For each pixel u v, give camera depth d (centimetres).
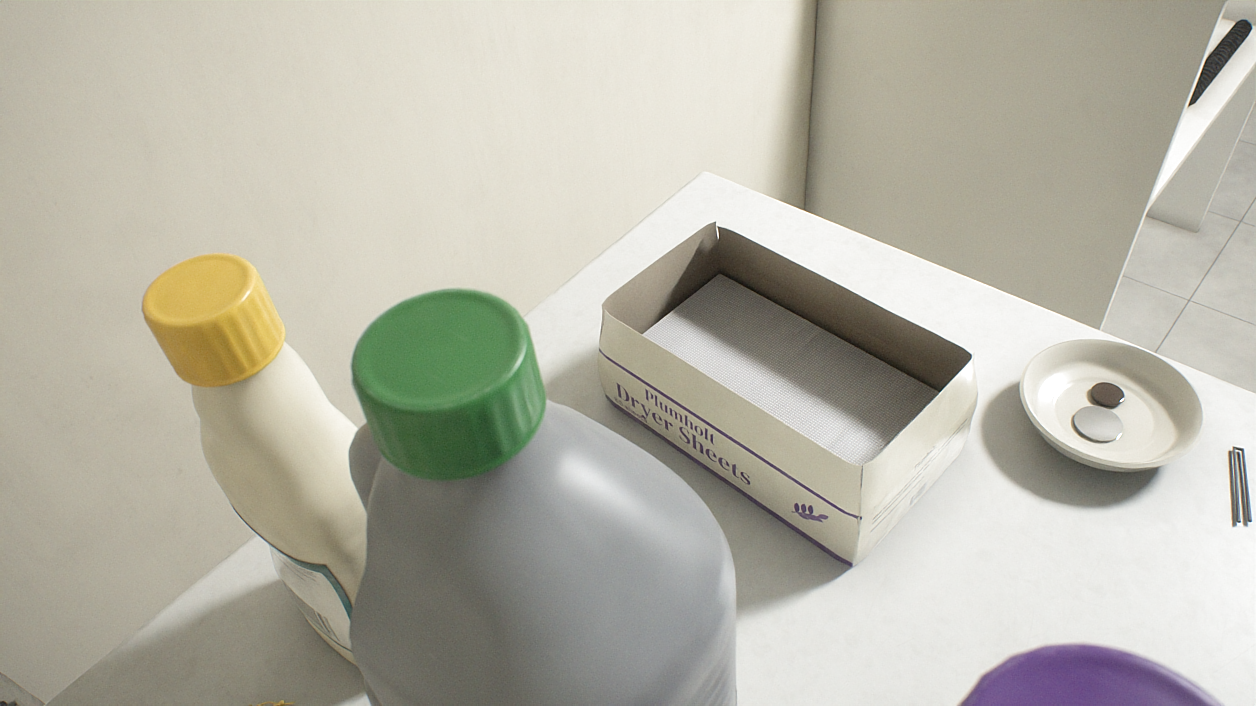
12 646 90.1
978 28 137.4
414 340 21.5
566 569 22.7
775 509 48.9
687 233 66.1
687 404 49.4
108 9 72.5
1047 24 130.6
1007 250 157.2
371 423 21.2
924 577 46.5
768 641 44.9
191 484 98.1
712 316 55.6
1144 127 130.3
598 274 63.9
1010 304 58.7
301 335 100.8
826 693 43.0
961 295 59.6
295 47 85.9
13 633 89.6
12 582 87.2
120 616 98.4
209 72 80.7
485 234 116.1
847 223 177.0
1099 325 154.3
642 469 25.5
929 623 44.9
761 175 163.5
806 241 64.4
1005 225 154.5
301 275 97.4
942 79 146.1
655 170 138.2
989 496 49.4
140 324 85.9
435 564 22.6
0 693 76.5
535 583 22.5
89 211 78.0
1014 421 52.5
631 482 24.6
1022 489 49.5
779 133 162.0
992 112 144.0
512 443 21.5
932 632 44.6
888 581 46.5
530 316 61.7
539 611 22.4
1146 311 191.7
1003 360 55.6
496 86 106.9
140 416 90.0
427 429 20.2
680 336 54.7
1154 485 49.0
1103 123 133.8
